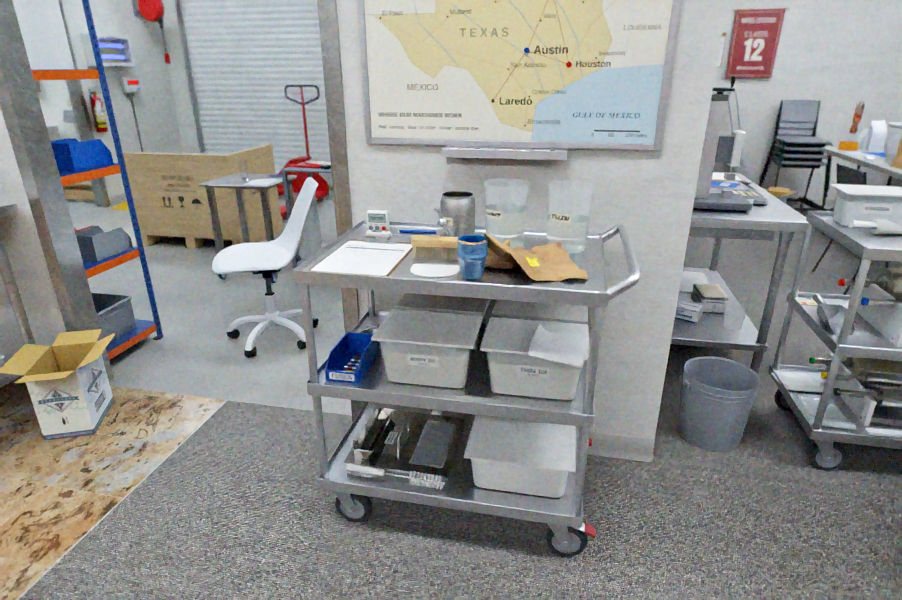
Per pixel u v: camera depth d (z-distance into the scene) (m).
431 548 1.769
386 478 1.805
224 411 2.479
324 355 2.958
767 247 4.689
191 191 4.496
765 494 1.987
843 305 2.230
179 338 3.149
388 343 1.692
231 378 2.742
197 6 6.501
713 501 1.956
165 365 2.864
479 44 1.720
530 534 1.821
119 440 2.288
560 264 1.578
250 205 4.692
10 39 2.114
